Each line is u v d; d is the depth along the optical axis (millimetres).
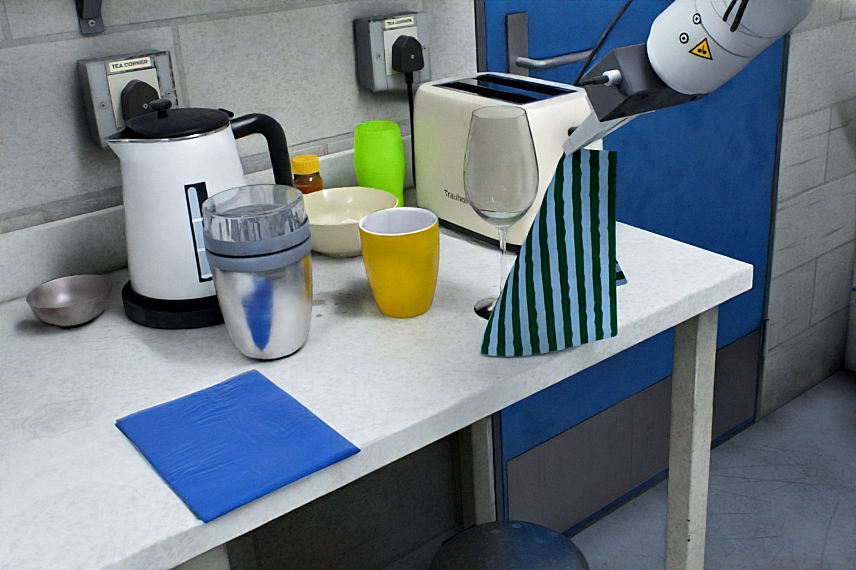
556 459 1945
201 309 1042
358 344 997
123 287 1111
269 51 1298
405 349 982
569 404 1927
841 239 2476
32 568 688
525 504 1918
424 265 1021
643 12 1762
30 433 861
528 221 1181
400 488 1680
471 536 1493
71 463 813
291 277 930
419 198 1341
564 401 1914
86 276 1112
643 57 745
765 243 2244
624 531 2064
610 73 729
